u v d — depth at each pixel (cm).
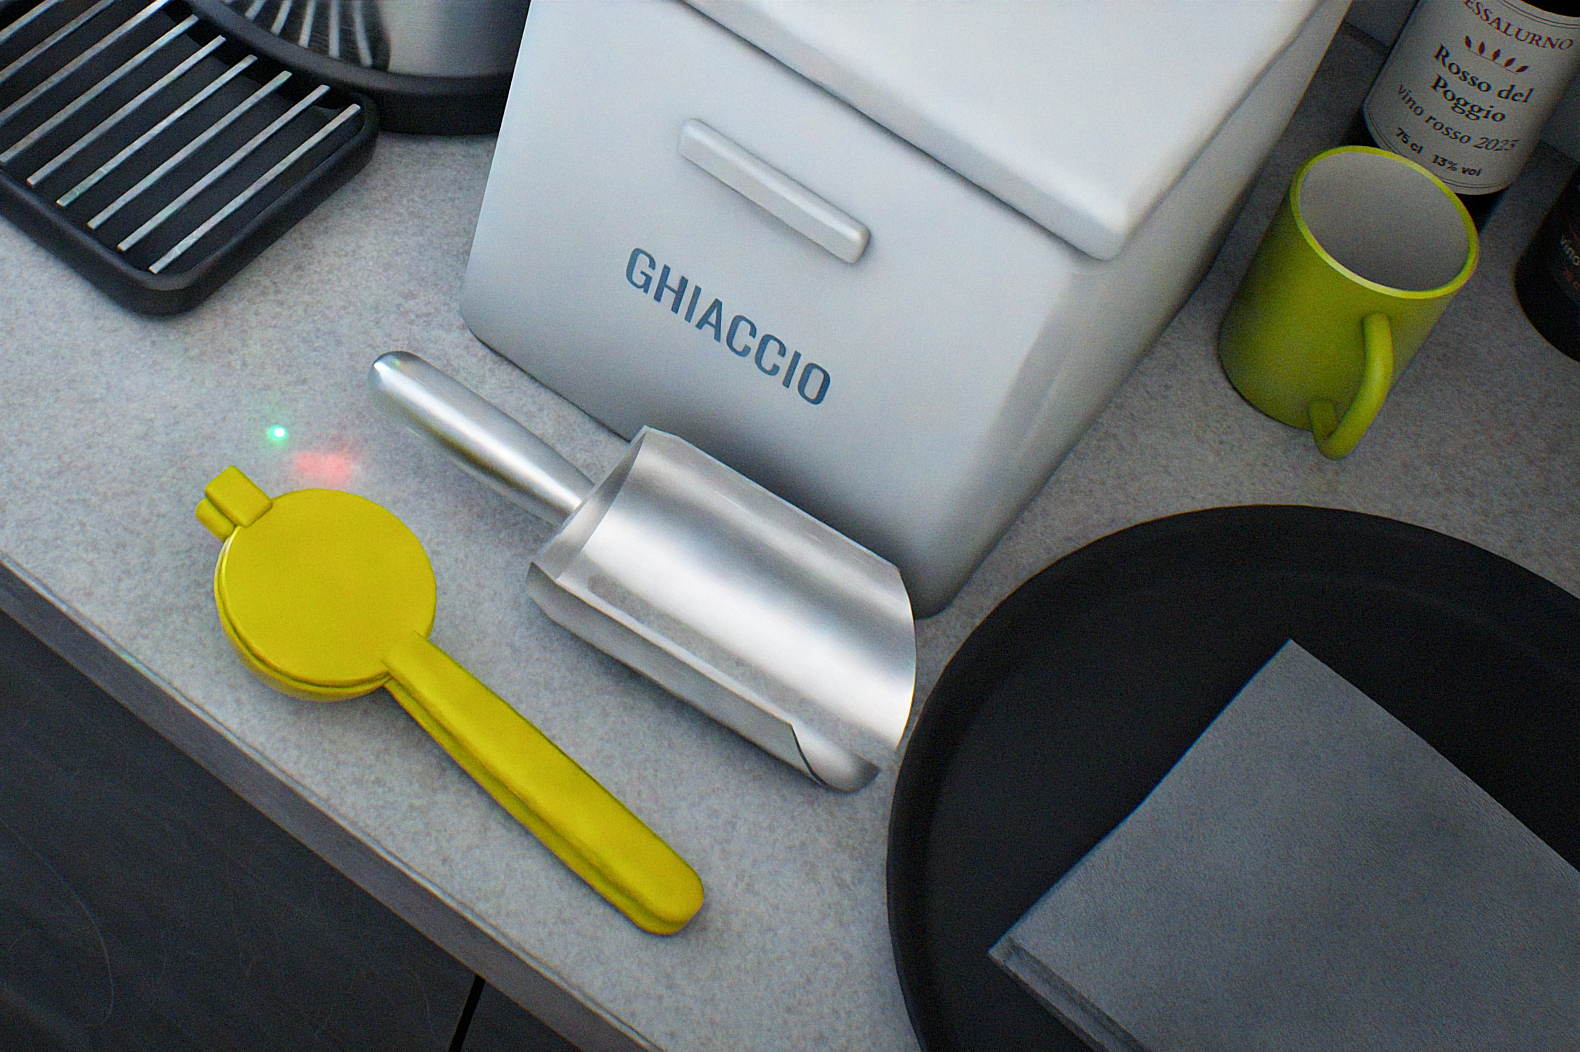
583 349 97.6
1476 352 110.3
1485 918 89.2
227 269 99.5
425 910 86.1
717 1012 83.8
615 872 84.4
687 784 89.6
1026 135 81.2
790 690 93.0
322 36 104.9
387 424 98.0
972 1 85.0
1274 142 102.9
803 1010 84.3
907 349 87.6
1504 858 91.1
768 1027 83.7
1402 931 88.3
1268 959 86.8
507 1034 92.1
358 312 101.4
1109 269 82.2
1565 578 102.5
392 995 95.7
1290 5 87.9
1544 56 104.6
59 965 113.8
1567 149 119.4
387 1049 98.6
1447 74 107.1
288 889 96.0
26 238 101.0
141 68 106.5
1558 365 110.7
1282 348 103.2
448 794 87.8
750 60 85.4
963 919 87.2
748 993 84.4
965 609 96.7
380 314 101.6
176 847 99.7
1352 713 94.5
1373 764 93.1
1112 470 102.5
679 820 88.6
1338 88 120.4
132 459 94.9
